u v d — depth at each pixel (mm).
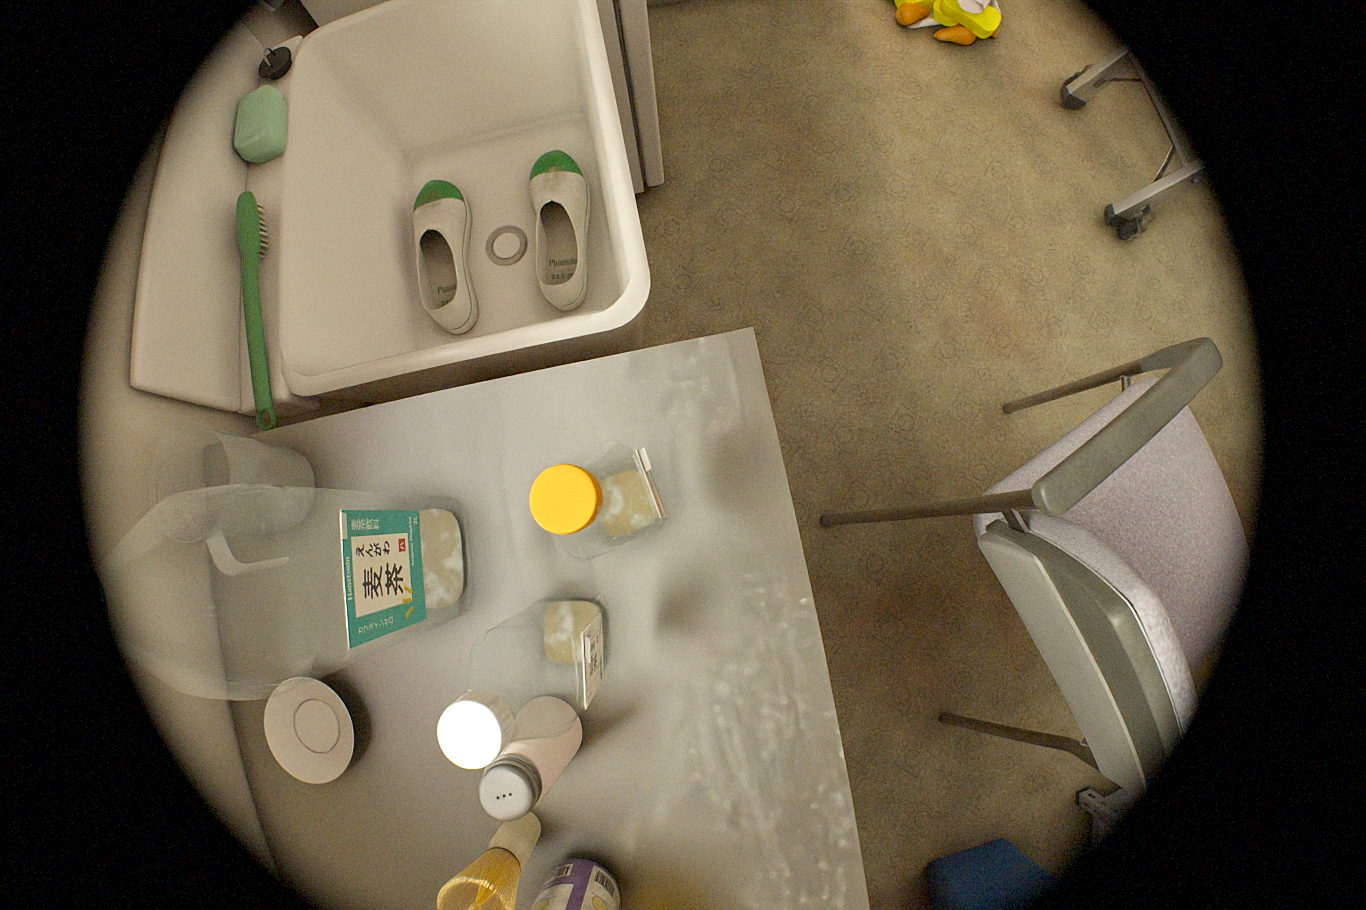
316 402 556
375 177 730
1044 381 1225
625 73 941
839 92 1369
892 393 1239
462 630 426
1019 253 1276
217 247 496
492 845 352
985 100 1348
